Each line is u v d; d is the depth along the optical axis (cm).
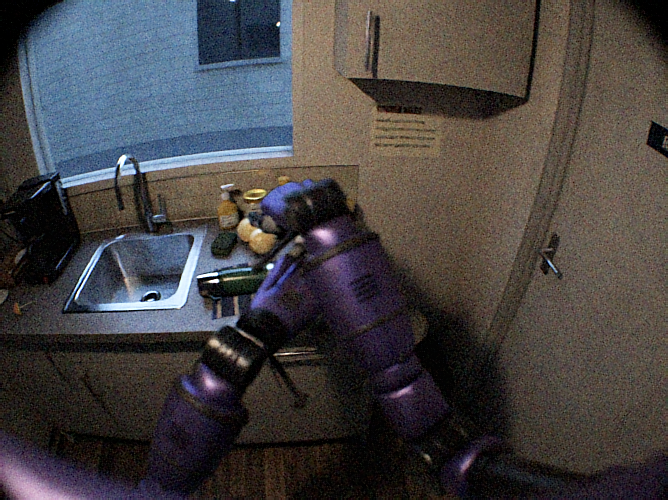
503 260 123.9
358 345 53.5
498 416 143.6
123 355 99.4
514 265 118.3
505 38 79.3
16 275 100.1
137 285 129.9
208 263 114.0
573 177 90.8
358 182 137.9
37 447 111.6
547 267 109.0
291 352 100.8
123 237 125.9
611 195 75.7
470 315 156.5
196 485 50.9
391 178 138.5
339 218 56.3
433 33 78.5
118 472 133.0
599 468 76.5
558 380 103.3
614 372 76.8
